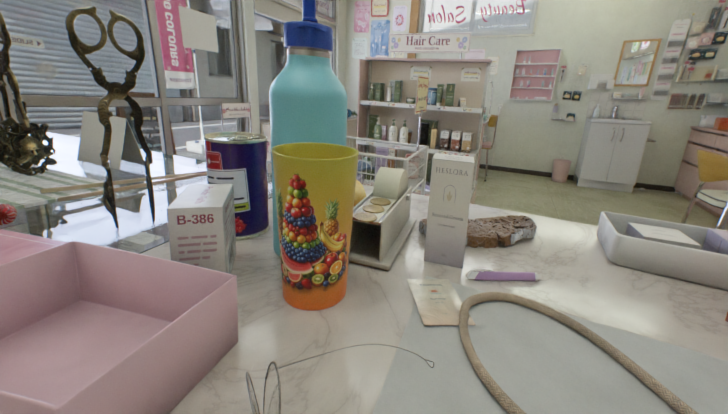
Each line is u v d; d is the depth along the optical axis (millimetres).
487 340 297
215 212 324
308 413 225
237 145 420
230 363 260
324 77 368
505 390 252
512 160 5598
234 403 231
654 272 435
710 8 4521
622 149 4714
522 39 5230
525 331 313
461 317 307
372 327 302
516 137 5510
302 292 314
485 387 252
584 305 361
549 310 333
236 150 421
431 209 406
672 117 4813
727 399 272
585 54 4997
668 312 365
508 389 253
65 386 242
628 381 273
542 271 420
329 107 366
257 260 401
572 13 4966
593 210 4010
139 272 296
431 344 287
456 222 400
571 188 4873
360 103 3441
